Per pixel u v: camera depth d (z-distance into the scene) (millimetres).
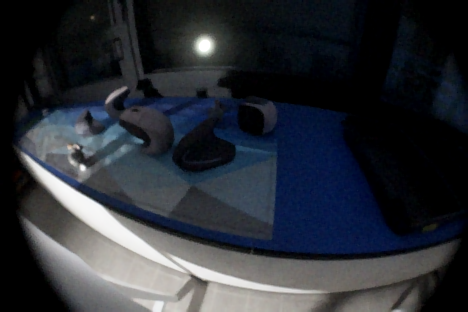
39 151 296
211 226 192
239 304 707
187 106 485
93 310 73
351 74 395
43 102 686
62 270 100
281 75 439
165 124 287
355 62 365
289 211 211
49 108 737
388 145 339
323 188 242
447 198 159
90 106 578
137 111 269
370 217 194
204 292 752
